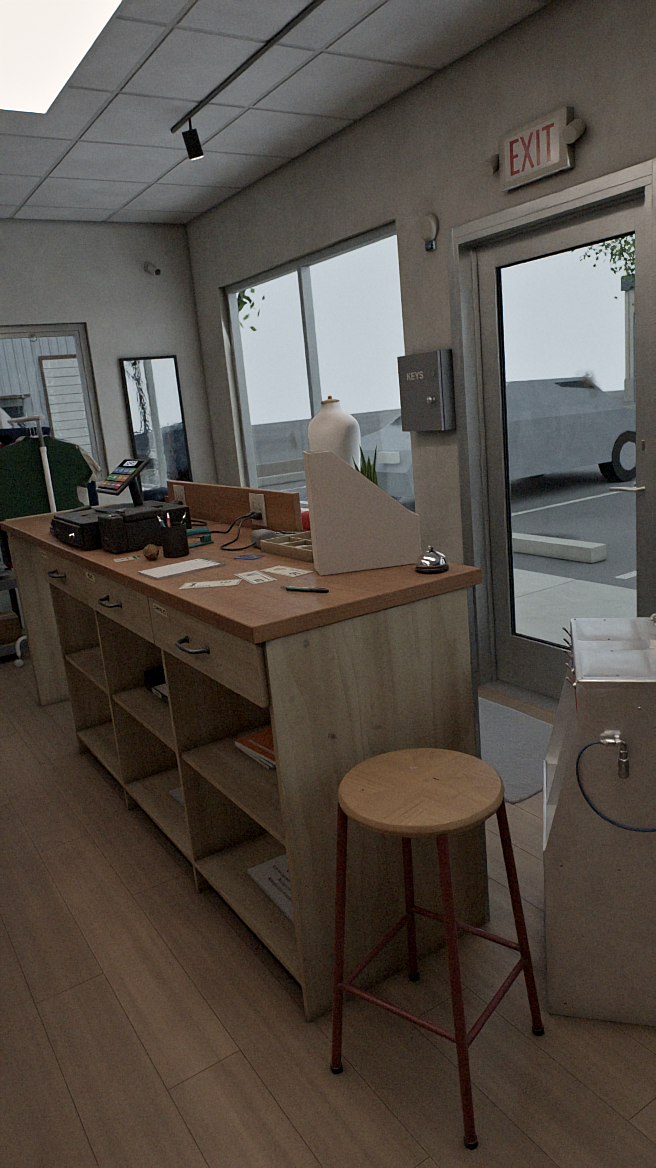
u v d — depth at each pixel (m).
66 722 3.938
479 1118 1.605
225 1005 1.974
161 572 2.264
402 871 1.985
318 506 2.023
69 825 2.929
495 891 2.314
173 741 2.427
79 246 5.288
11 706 4.239
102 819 2.950
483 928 2.162
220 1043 1.858
